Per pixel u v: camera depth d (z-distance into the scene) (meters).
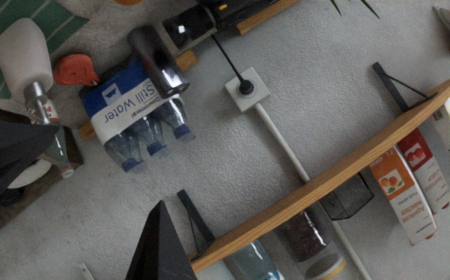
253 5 0.566
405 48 0.785
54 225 0.866
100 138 0.660
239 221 0.795
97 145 0.872
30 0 0.366
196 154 0.828
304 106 0.805
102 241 0.840
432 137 0.747
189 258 0.695
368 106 0.783
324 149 0.787
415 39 0.783
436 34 0.771
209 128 0.831
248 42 0.842
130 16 0.564
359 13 0.814
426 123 0.754
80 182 0.868
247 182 0.803
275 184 0.793
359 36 0.807
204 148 0.827
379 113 0.776
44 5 0.397
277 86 0.820
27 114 0.334
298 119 0.803
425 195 0.636
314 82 0.808
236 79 0.802
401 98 0.757
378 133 0.735
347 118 0.786
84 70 0.578
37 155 0.112
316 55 0.816
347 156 0.728
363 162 0.555
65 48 0.526
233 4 0.550
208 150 0.826
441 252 0.700
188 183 0.823
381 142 0.554
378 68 0.774
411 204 0.572
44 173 0.809
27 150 0.099
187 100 0.849
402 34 0.790
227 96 0.833
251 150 0.812
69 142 0.838
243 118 0.822
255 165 0.806
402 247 0.725
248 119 0.820
